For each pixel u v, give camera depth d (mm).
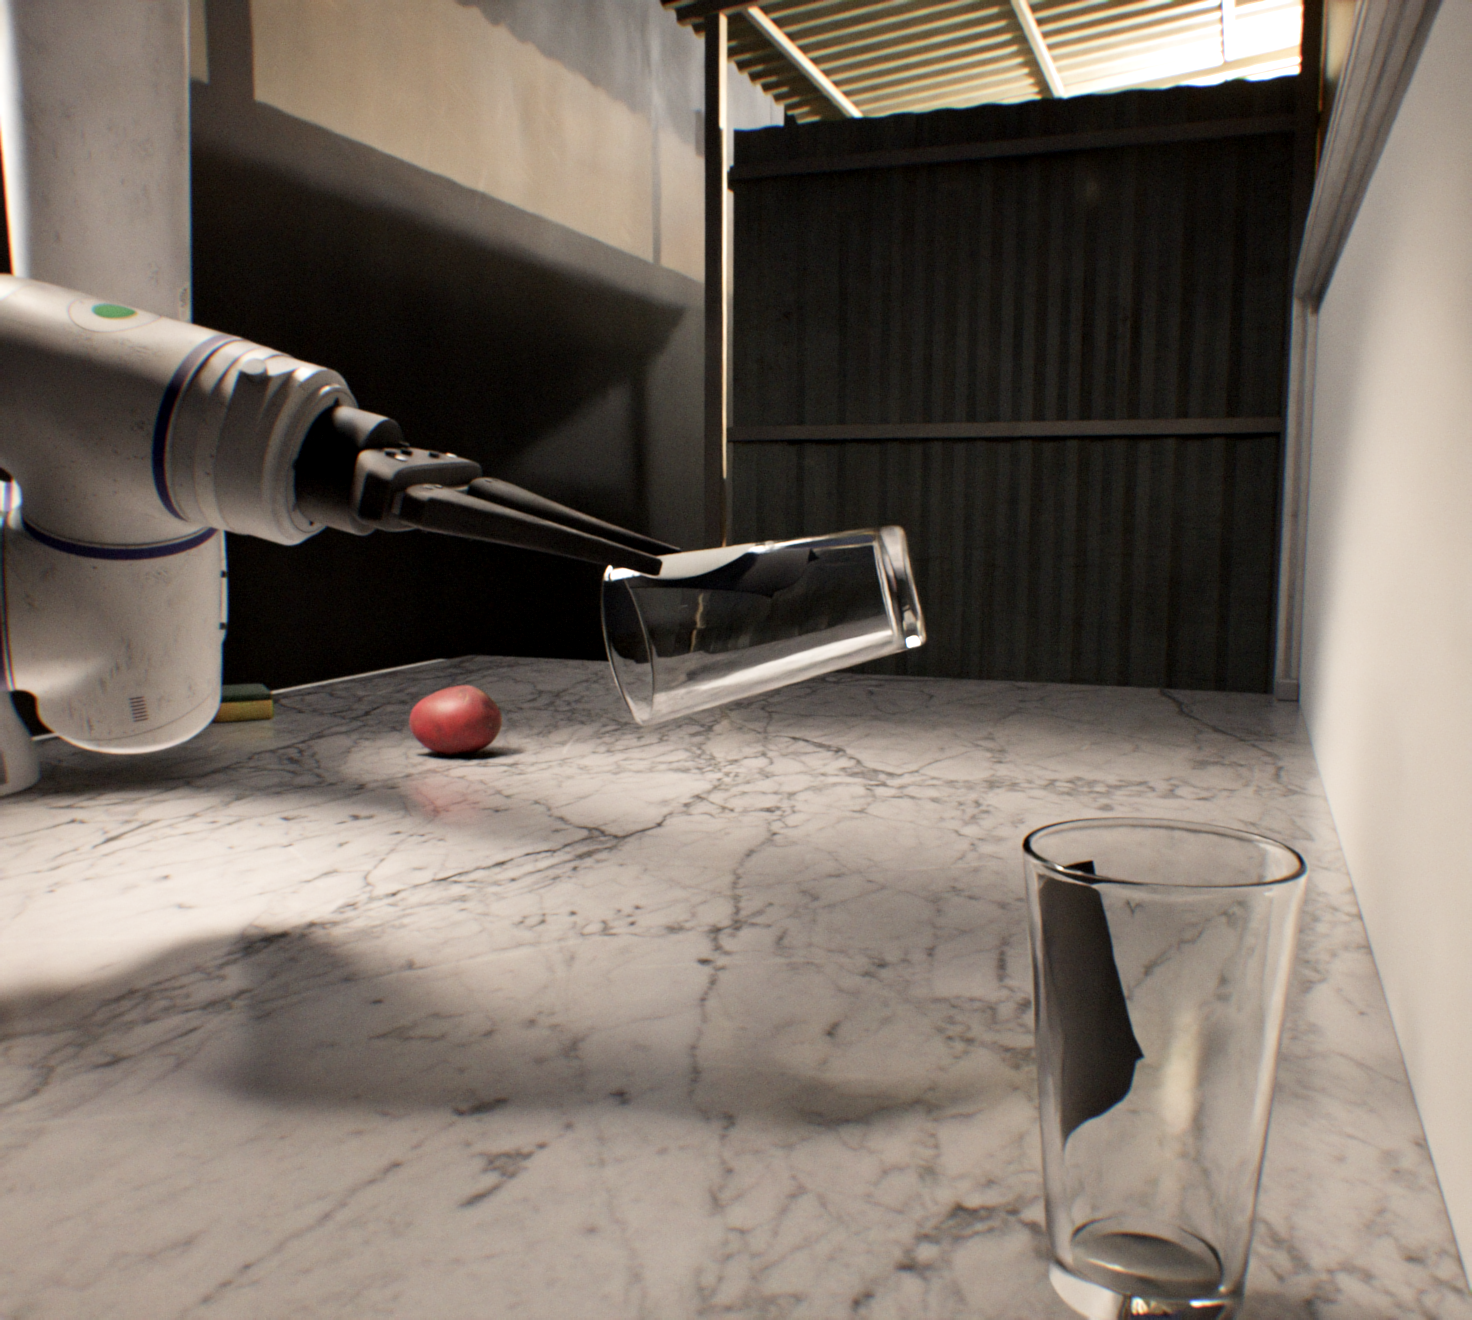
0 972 725
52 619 700
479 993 697
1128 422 3526
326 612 3626
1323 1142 537
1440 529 576
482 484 705
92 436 652
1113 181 3519
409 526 654
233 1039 636
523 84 4470
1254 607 3497
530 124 4524
